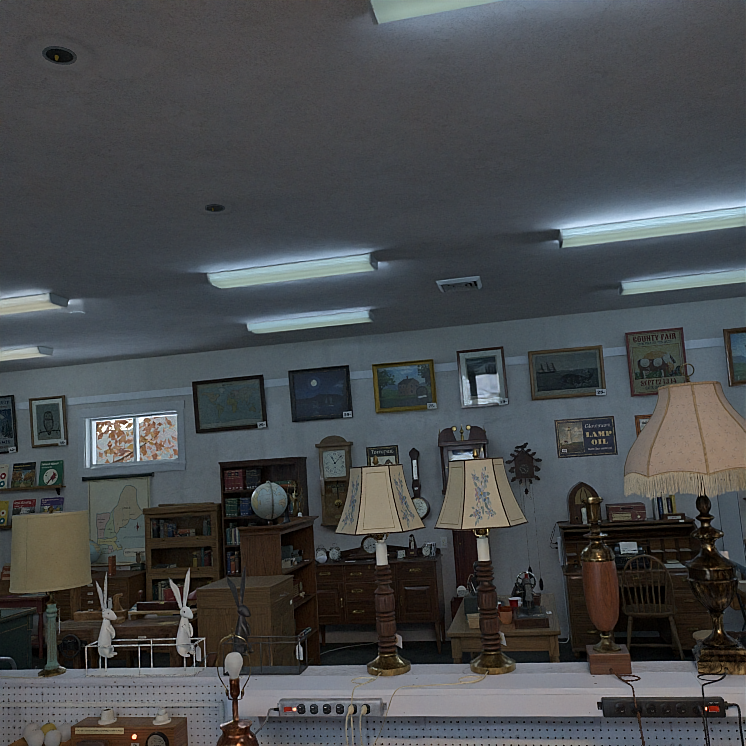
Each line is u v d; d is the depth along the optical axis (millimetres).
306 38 2556
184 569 8041
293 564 6403
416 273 5752
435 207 4312
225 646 5055
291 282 5775
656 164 3884
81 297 5811
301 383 8283
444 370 8000
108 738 2738
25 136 3127
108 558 7950
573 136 3478
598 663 2499
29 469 8892
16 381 9090
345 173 3735
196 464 8483
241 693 2442
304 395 8272
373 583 7342
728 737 2428
